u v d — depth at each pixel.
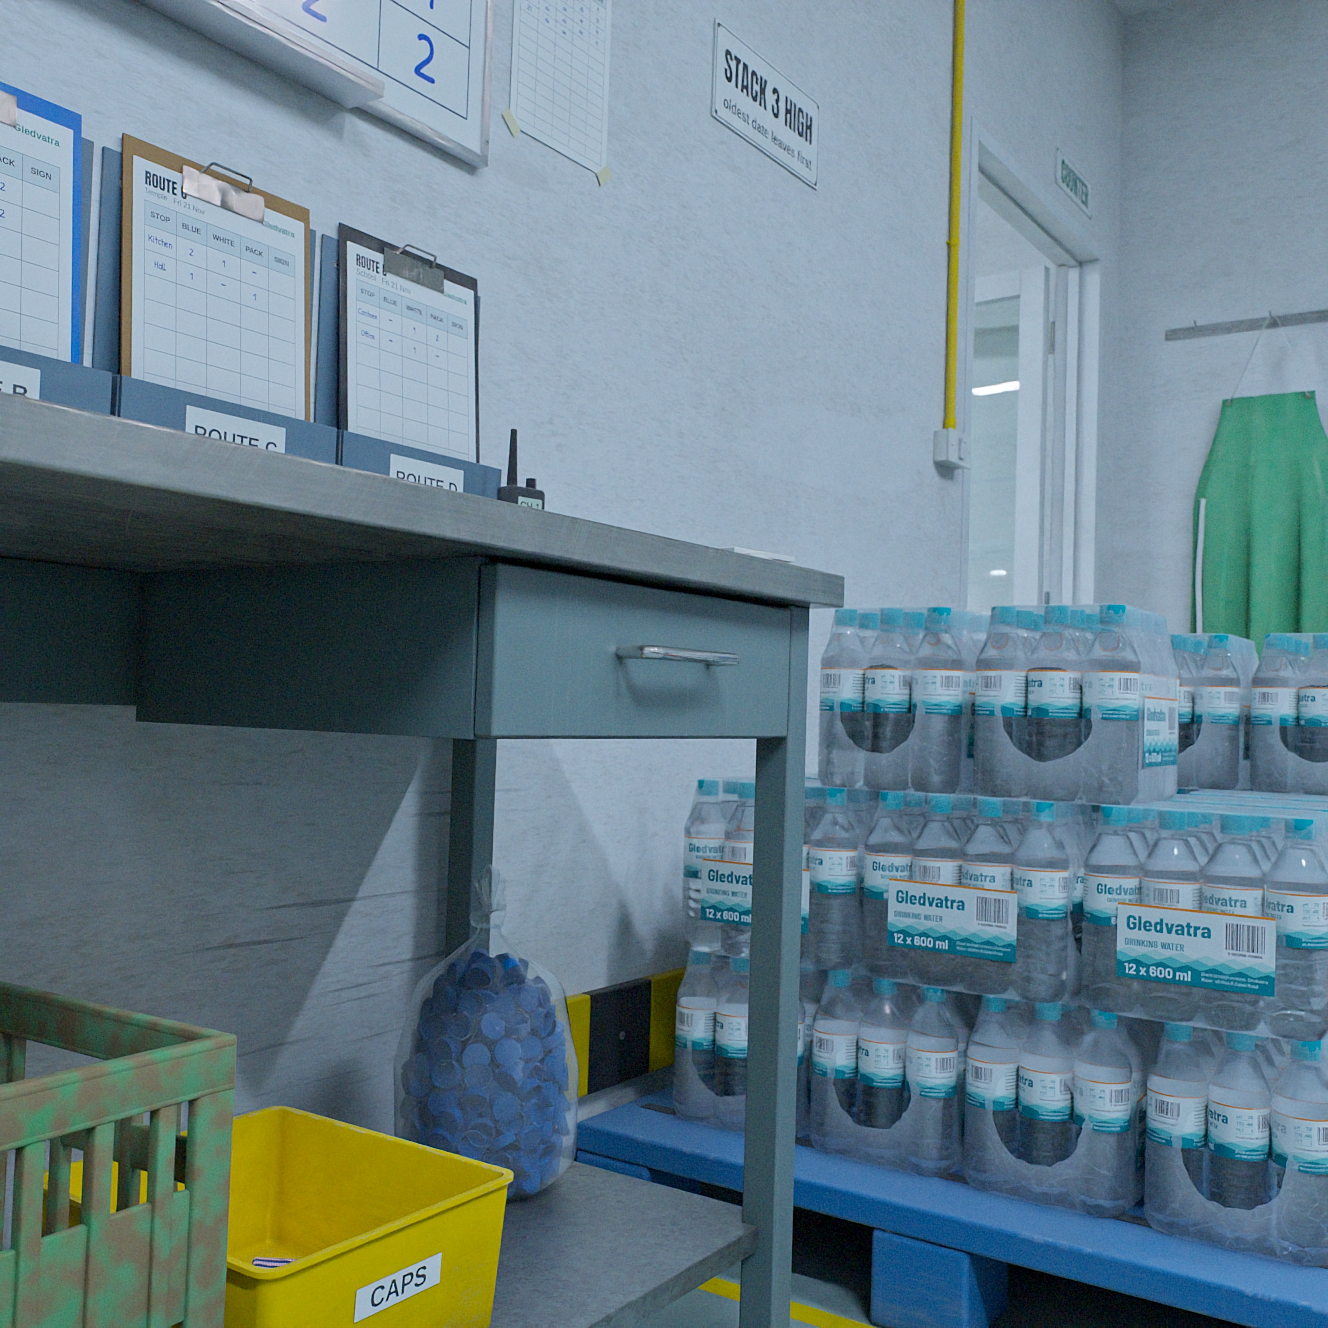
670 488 2.088
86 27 1.272
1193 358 3.941
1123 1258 1.425
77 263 1.248
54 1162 0.991
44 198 1.223
